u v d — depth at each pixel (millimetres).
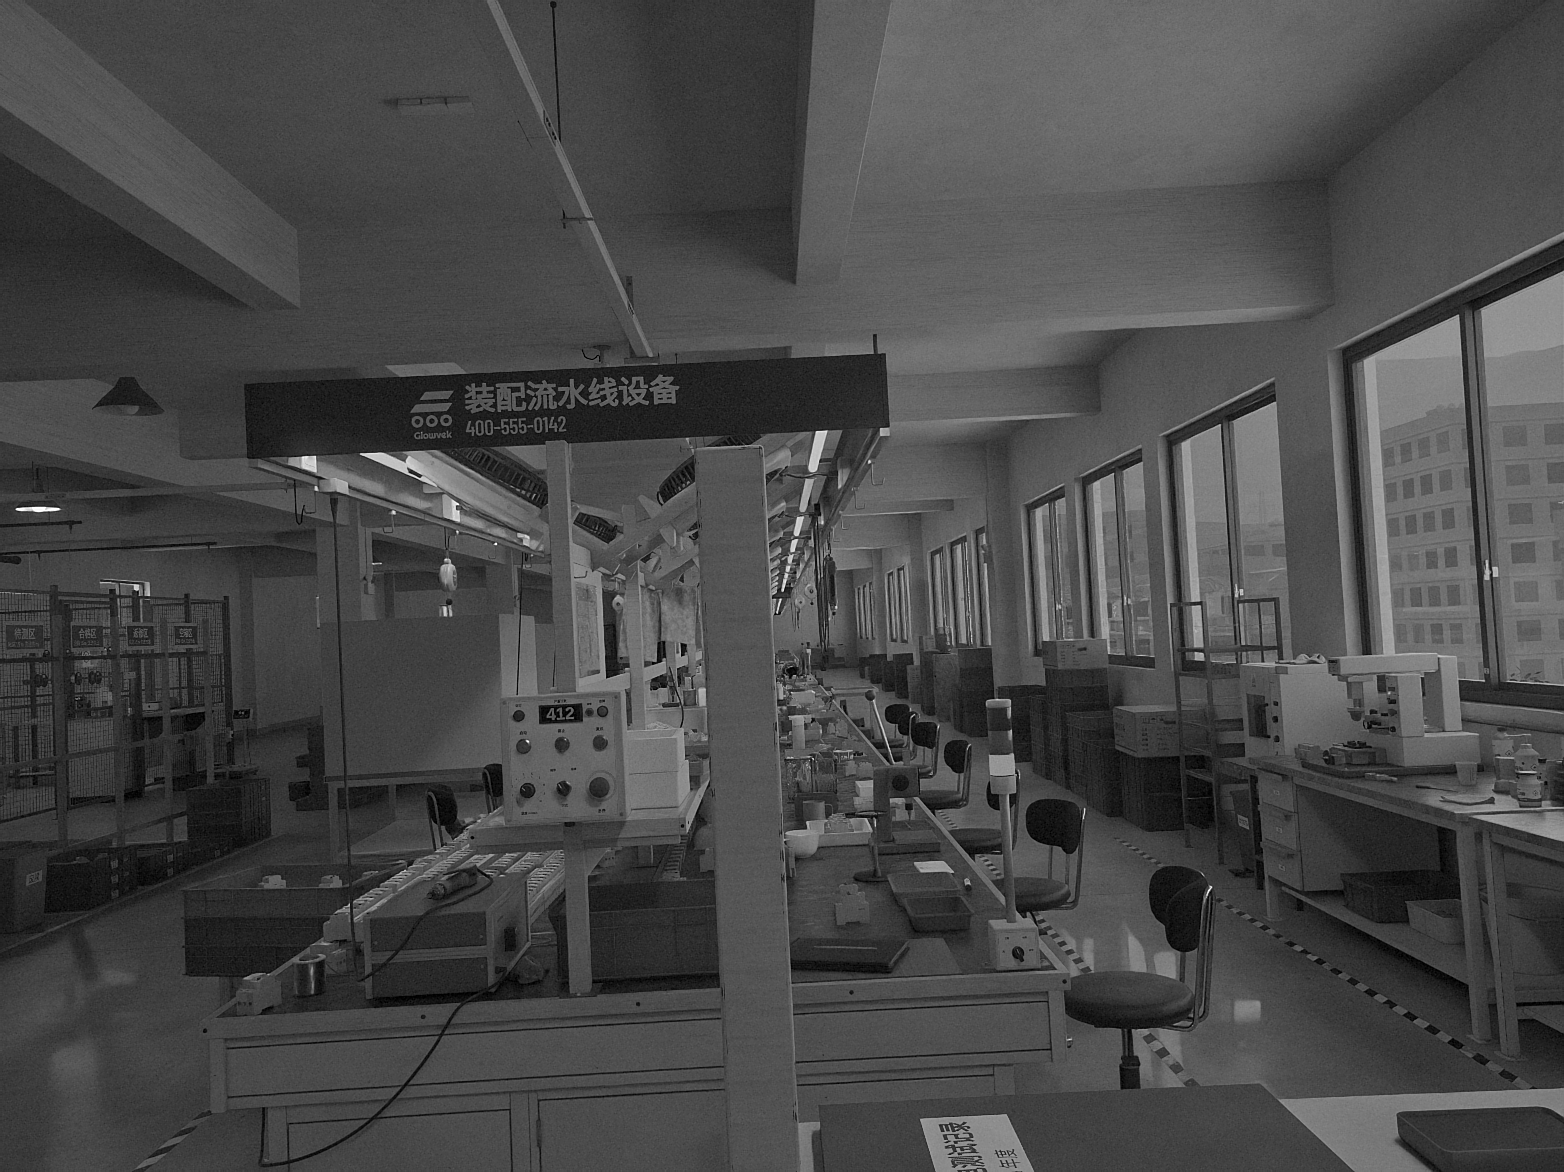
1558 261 4891
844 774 6035
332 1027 2527
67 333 6442
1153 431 9558
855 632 44917
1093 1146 689
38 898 7355
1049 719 11170
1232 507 8331
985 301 6477
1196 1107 736
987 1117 735
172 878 8654
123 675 13504
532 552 5627
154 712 14340
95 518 15302
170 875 8713
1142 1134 702
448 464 3203
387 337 6451
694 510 3238
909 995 2536
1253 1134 696
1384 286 5976
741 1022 533
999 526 15265
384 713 7850
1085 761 9688
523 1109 2544
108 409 6980
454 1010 2523
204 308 6451
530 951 2943
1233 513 8357
